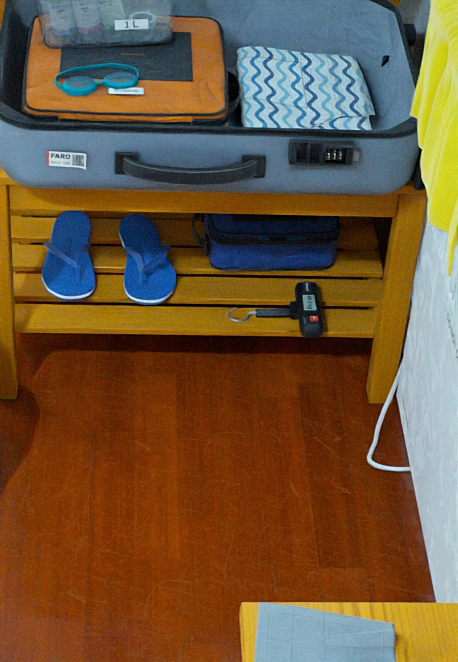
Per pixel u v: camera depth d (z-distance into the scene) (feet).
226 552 7.485
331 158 6.987
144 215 8.951
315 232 8.414
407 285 7.841
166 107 7.128
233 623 7.144
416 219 7.568
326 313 8.308
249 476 7.902
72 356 8.552
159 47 7.535
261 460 7.998
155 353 8.615
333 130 6.938
